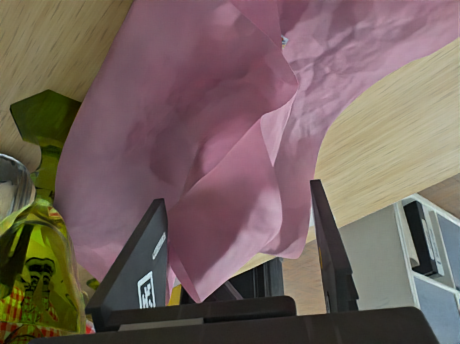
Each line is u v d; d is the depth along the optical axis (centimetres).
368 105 35.6
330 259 13.0
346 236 194.0
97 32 29.3
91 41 29.9
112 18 28.4
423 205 201.7
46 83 33.0
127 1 27.4
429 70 32.6
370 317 10.4
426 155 41.4
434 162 42.3
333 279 12.7
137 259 15.6
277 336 10.2
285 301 12.1
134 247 15.4
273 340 10.1
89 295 71.4
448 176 44.4
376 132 38.4
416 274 172.1
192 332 10.9
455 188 199.7
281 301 12.1
